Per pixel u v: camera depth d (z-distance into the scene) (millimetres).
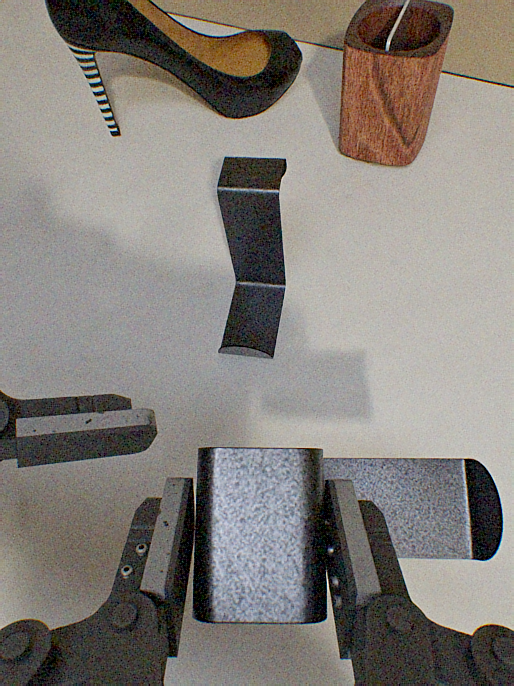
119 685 84
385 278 382
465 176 420
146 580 104
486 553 194
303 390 346
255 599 116
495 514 189
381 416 331
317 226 413
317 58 517
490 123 446
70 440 134
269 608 116
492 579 280
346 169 439
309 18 508
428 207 409
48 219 450
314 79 501
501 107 454
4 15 626
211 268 404
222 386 354
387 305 370
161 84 525
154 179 460
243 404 346
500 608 273
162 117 500
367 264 389
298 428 334
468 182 417
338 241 403
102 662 88
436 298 369
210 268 404
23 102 537
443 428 323
